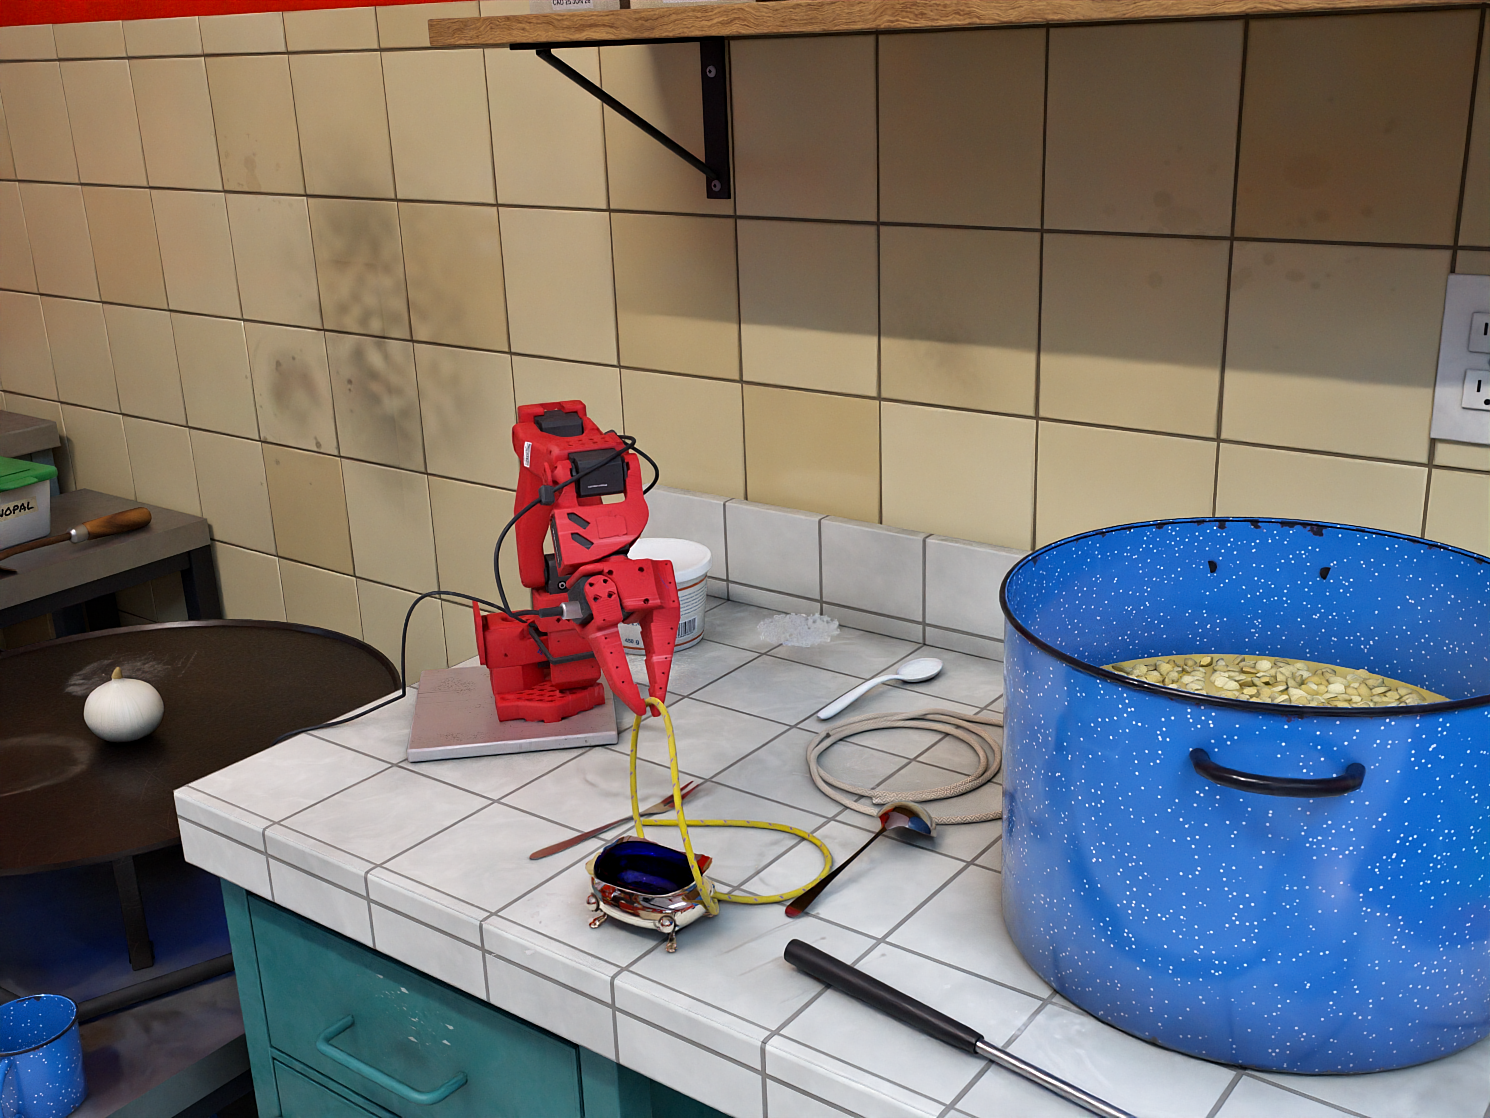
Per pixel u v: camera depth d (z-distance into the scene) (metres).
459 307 1.662
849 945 0.934
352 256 1.743
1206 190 1.143
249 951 1.217
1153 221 1.174
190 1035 1.312
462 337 1.672
